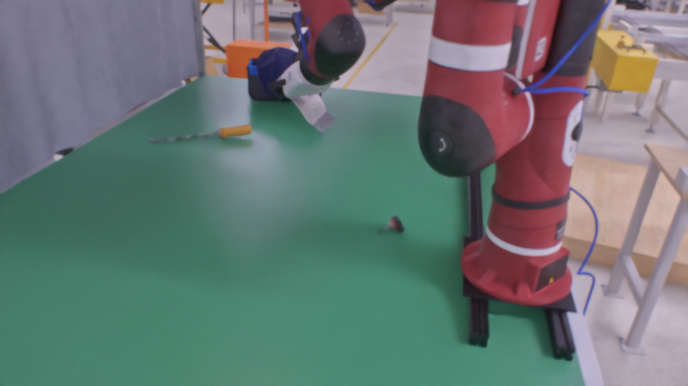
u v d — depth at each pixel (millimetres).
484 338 873
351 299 978
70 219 1180
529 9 711
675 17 5290
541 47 764
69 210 1214
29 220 1169
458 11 650
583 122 4650
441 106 711
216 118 1788
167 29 1964
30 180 1335
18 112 1330
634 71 3457
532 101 834
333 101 2006
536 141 861
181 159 1486
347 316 936
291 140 1645
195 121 1754
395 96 2096
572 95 816
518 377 828
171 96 1973
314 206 1282
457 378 821
